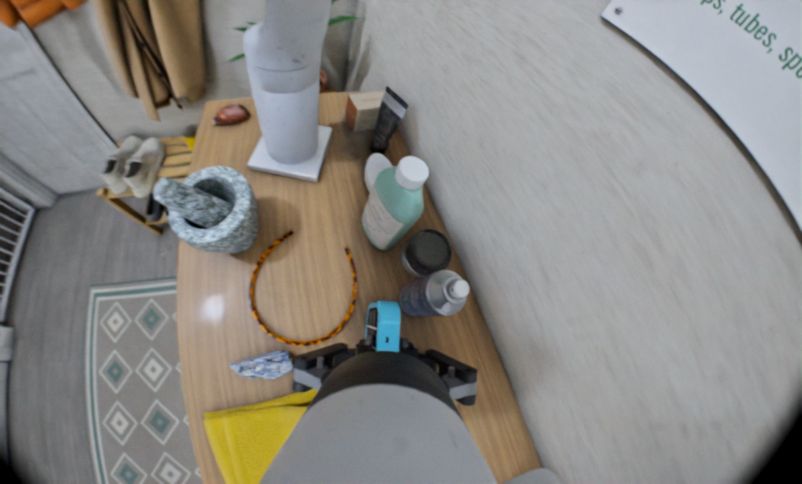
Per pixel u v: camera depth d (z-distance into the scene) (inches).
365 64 25.17
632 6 3.74
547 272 7.86
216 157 13.23
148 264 30.08
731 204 2.43
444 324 10.89
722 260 2.53
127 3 11.24
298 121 11.17
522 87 8.11
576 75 5.99
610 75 4.98
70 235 25.62
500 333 10.41
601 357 5.34
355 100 16.20
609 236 5.57
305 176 13.65
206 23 20.43
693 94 3.04
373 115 16.94
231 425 5.63
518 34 7.67
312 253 11.57
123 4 11.04
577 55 5.79
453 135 12.79
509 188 9.53
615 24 4.33
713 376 2.01
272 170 13.31
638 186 4.69
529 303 8.69
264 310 9.27
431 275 8.77
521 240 9.10
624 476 2.92
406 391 2.47
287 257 11.08
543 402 7.35
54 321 16.72
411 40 15.27
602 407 4.79
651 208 4.35
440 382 3.38
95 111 20.45
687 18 2.63
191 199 7.16
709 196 2.93
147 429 15.38
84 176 28.78
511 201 9.49
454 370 5.00
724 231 2.56
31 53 10.03
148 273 29.26
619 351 4.79
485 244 11.31
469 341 10.54
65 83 15.06
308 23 7.52
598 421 4.74
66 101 18.09
